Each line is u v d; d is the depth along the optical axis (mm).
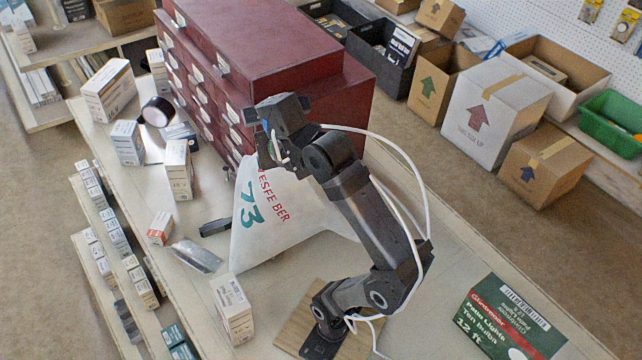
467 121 2642
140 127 1531
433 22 2911
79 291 2038
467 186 2581
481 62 2763
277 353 1046
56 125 2754
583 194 2584
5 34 2495
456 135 2760
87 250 2008
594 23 2571
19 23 2337
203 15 1265
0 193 2385
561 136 2498
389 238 701
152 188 1356
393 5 3274
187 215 1296
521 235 2368
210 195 1349
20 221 2274
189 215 1296
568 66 2777
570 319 1136
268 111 725
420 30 2985
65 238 2220
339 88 1199
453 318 1111
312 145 700
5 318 1936
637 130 2512
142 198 1328
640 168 2359
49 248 2178
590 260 2283
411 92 2944
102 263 1829
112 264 1573
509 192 2566
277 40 1197
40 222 2276
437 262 1231
